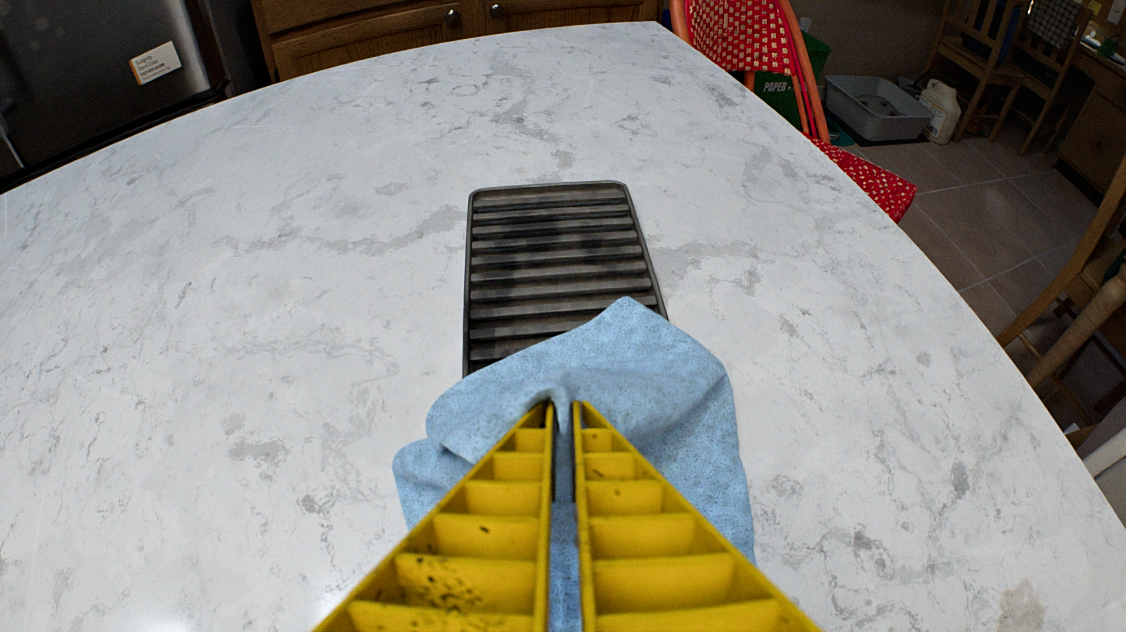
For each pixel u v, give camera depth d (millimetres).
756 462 245
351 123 451
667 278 325
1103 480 357
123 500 202
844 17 1904
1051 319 1362
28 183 428
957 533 212
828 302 317
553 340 273
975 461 239
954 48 1955
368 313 299
